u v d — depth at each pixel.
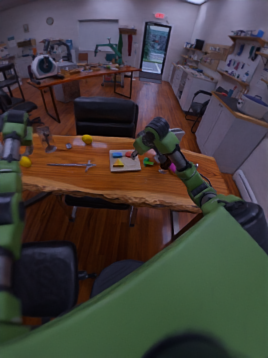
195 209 0.686
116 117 0.994
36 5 2.885
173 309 0.087
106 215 1.408
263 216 0.181
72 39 4.084
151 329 0.077
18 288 0.577
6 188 0.272
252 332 0.071
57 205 1.410
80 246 1.186
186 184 0.505
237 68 1.810
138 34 3.980
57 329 0.070
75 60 4.678
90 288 0.983
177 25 3.607
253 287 0.096
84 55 4.484
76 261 0.748
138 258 1.178
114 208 1.048
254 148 1.586
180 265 0.108
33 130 2.231
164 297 0.092
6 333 0.100
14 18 3.066
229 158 1.774
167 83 5.062
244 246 0.121
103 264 1.116
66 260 0.724
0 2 1.953
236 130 1.433
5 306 0.127
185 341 0.067
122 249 1.215
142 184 0.737
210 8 2.357
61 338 0.067
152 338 0.073
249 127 1.373
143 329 0.077
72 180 0.707
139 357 0.064
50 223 1.279
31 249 0.730
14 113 0.348
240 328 0.075
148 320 0.081
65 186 0.679
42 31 3.703
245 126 1.373
